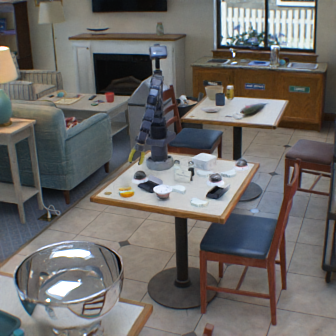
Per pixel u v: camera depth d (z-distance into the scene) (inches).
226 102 173.77
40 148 164.22
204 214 98.66
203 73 242.53
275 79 230.17
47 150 163.52
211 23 253.71
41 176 170.43
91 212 166.17
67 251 72.33
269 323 111.84
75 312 59.49
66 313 59.32
